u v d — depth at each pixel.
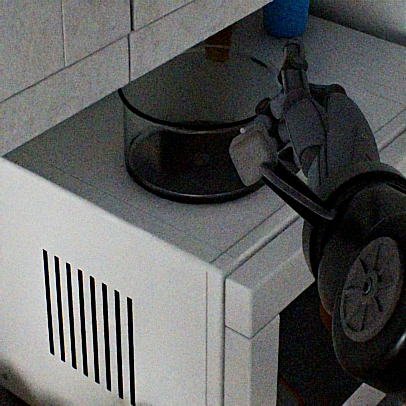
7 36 0.742
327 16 1.411
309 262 0.578
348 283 0.510
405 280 0.476
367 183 0.565
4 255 1.149
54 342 1.143
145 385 1.068
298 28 1.313
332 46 1.302
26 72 0.766
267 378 0.995
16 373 1.211
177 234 0.993
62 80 0.802
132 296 1.035
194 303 0.982
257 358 0.970
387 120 1.161
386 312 0.475
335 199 0.566
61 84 0.802
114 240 1.024
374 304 0.485
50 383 1.174
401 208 0.550
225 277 0.952
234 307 0.950
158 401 1.064
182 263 0.974
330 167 0.601
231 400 0.994
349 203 0.553
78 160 1.094
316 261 0.575
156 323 1.026
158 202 1.035
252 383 0.976
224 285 0.955
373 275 0.492
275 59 1.274
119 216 1.016
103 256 1.043
